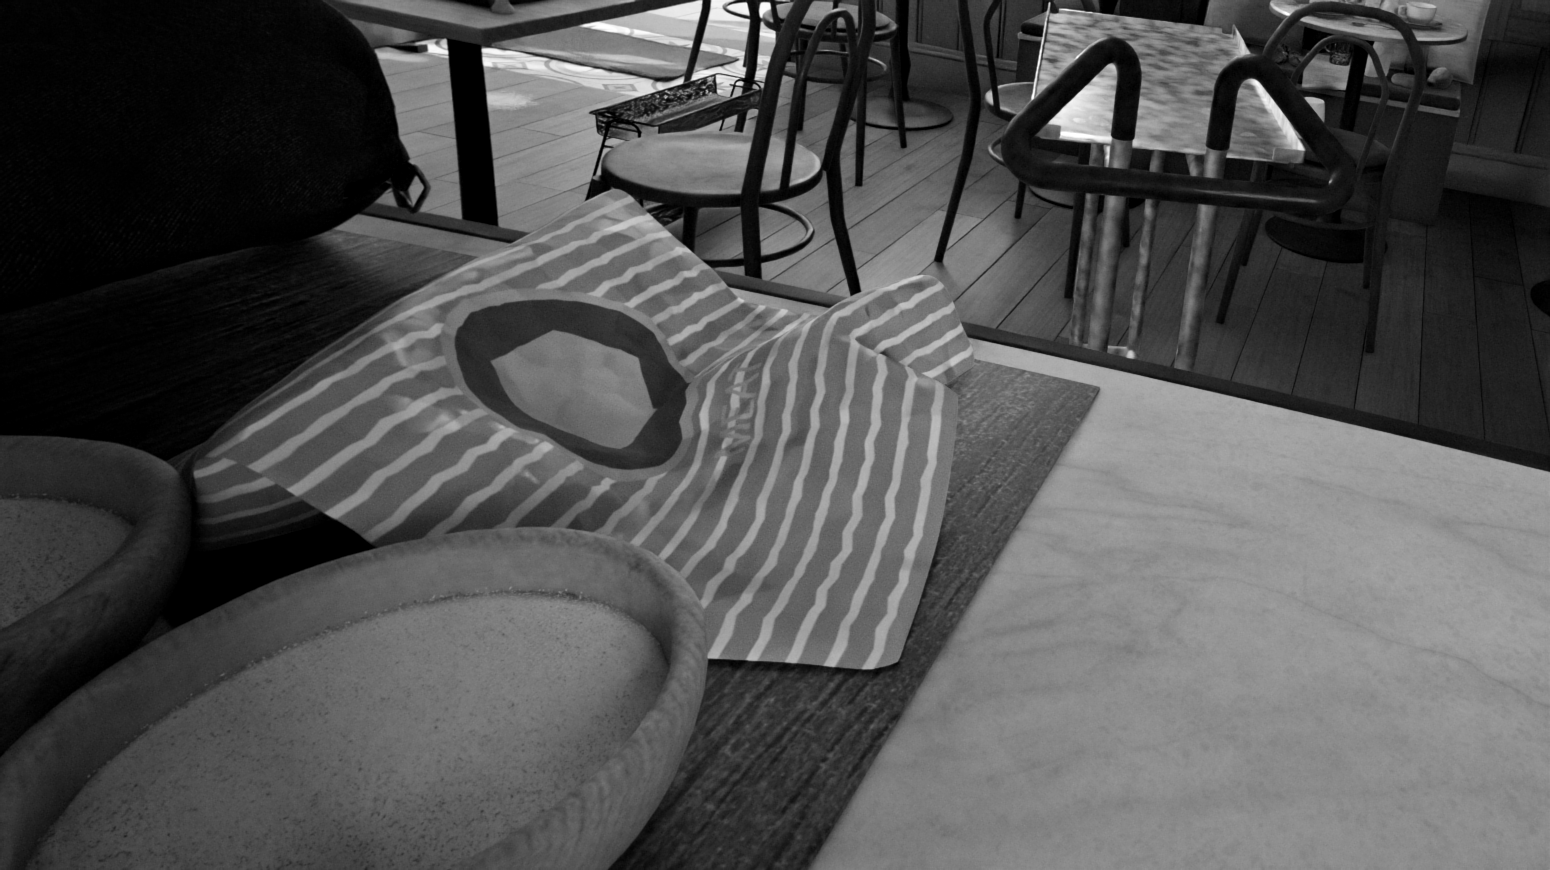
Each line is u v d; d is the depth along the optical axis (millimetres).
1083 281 2178
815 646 359
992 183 3818
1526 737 373
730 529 407
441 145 3506
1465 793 349
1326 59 4162
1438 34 3339
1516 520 482
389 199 3121
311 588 312
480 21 2090
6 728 299
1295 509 466
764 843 304
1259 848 321
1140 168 4165
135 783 278
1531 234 4062
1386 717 370
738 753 327
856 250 3175
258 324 504
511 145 3576
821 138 4013
